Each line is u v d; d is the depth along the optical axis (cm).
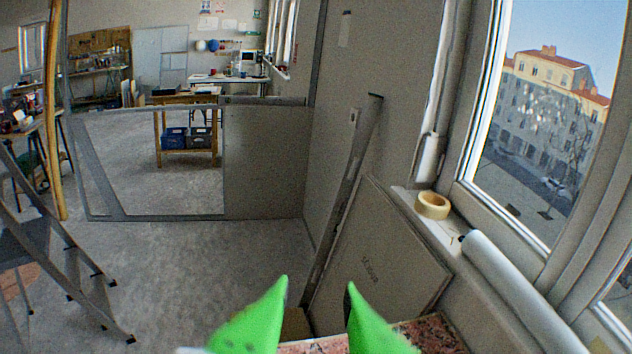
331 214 128.7
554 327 39.0
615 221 34.5
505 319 49.2
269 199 225.7
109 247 172.0
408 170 95.2
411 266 84.7
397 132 100.9
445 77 77.7
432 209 80.4
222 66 551.1
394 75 100.0
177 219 213.6
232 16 504.4
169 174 277.3
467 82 75.5
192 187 261.6
